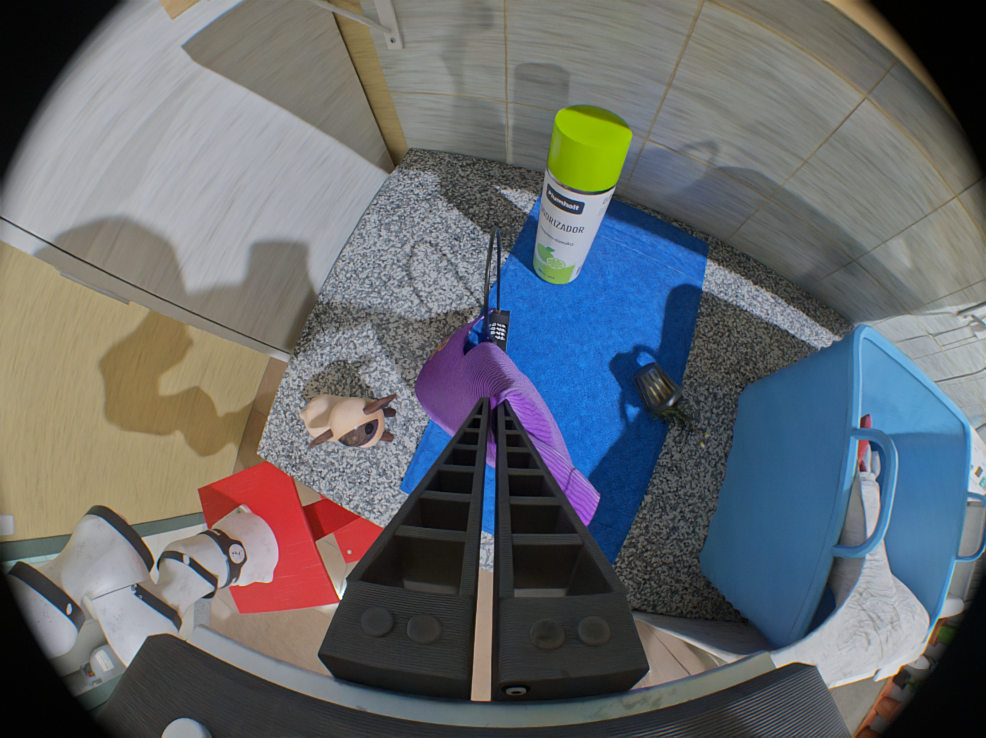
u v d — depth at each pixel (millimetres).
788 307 389
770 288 396
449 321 403
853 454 150
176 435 875
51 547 293
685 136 285
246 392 1244
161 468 810
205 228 237
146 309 644
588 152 186
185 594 273
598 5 172
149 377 713
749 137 237
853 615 116
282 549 518
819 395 208
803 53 113
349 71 302
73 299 379
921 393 171
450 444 82
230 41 139
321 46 236
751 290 396
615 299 396
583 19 194
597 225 282
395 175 460
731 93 201
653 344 382
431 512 60
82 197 95
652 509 346
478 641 1065
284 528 528
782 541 198
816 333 378
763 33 121
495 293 403
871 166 155
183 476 930
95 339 480
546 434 176
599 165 196
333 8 161
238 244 291
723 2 115
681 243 411
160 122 131
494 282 411
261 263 340
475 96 342
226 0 101
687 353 378
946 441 169
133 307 592
